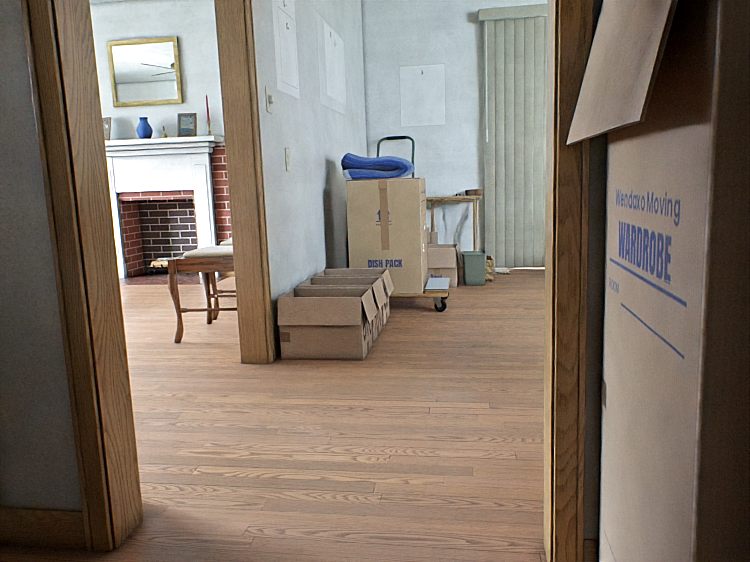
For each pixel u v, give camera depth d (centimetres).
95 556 140.3
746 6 59.5
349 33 482.9
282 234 307.6
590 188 113.7
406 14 532.4
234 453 190.7
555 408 120.2
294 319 284.1
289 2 324.3
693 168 66.8
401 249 374.3
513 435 196.4
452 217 554.3
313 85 371.3
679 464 72.6
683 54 69.7
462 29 527.2
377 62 542.7
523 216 535.0
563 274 115.8
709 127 62.3
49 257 133.6
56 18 124.7
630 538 96.3
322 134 392.1
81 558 139.8
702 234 64.4
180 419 220.3
